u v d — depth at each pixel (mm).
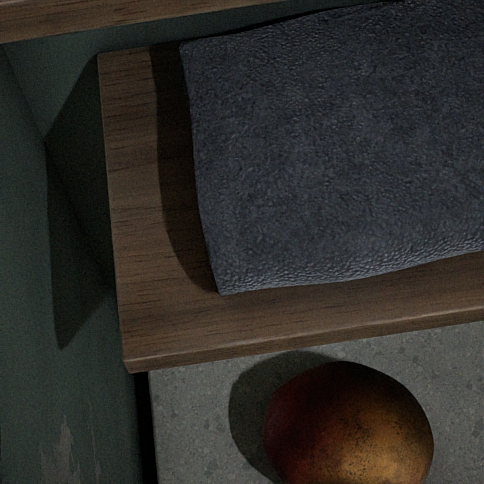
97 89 821
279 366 1133
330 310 678
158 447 1105
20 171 761
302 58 700
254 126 678
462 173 653
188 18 765
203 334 677
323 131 670
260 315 680
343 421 983
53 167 889
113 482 950
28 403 681
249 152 669
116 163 734
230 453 1097
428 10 709
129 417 1103
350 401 991
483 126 667
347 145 665
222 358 688
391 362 1127
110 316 1077
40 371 729
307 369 1130
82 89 818
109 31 766
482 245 660
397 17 709
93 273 1012
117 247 707
